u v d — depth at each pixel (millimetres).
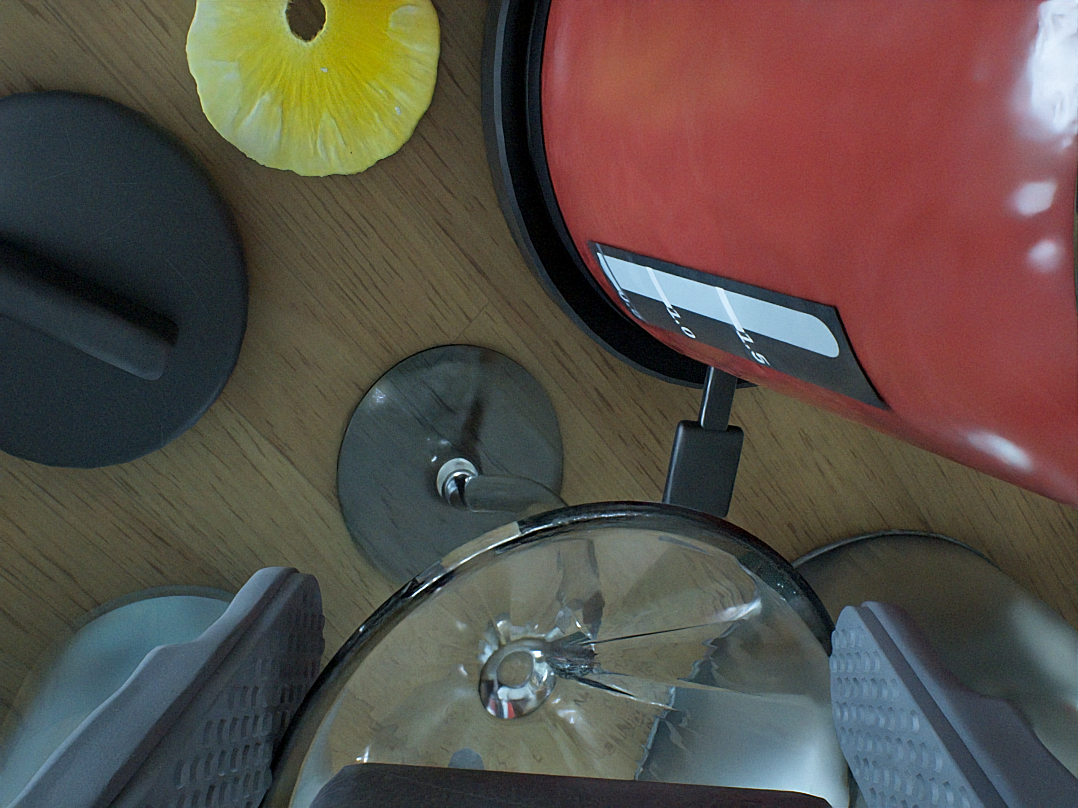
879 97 131
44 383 249
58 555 286
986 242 119
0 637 288
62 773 104
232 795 128
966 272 123
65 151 237
